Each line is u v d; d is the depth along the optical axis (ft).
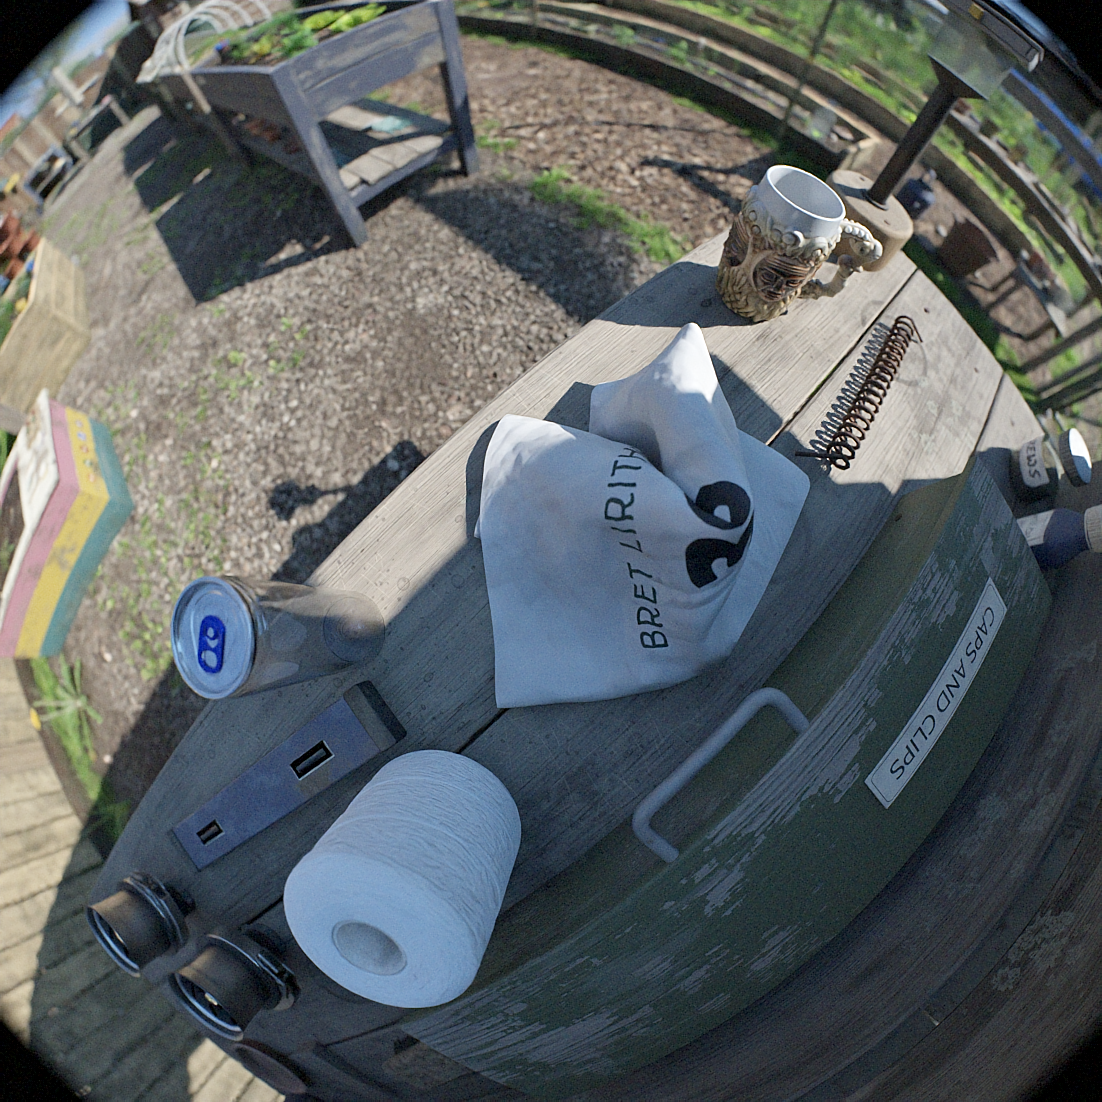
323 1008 0.865
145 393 3.960
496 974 0.644
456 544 1.049
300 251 4.154
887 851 0.639
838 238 0.761
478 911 0.535
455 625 1.028
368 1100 0.767
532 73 4.718
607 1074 0.567
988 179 4.351
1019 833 0.499
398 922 0.453
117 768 3.402
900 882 0.722
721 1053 0.601
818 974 0.663
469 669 1.017
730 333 1.120
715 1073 0.541
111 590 3.621
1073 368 2.953
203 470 3.836
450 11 1.859
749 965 0.614
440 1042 0.585
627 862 0.789
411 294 4.049
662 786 0.683
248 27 2.379
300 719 1.001
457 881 0.546
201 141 4.883
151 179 4.774
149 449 3.854
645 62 4.391
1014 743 0.702
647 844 0.665
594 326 1.121
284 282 4.074
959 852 0.630
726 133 4.466
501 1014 0.603
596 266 4.076
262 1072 0.712
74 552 3.169
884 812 0.652
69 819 2.635
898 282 1.165
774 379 1.102
